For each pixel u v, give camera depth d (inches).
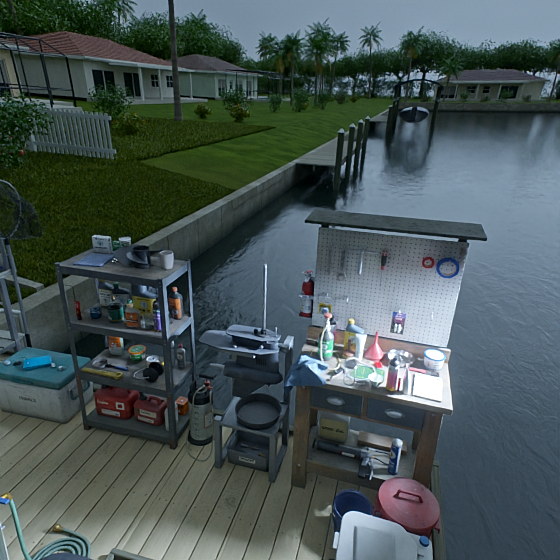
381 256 99.34
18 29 1883.43
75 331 237.53
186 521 104.41
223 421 111.97
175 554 97.69
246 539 100.88
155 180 427.75
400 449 103.19
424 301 100.80
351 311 106.75
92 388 140.43
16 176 364.95
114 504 108.20
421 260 97.29
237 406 114.49
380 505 93.77
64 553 66.36
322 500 110.38
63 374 129.22
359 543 83.36
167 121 895.29
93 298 246.98
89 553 97.30
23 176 366.03
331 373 99.76
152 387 117.06
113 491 111.38
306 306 109.75
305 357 103.33
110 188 377.41
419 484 98.21
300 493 111.90
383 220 94.76
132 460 119.97
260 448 124.41
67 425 131.46
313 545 100.22
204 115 1080.15
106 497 109.89
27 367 130.65
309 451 111.43
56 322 223.58
